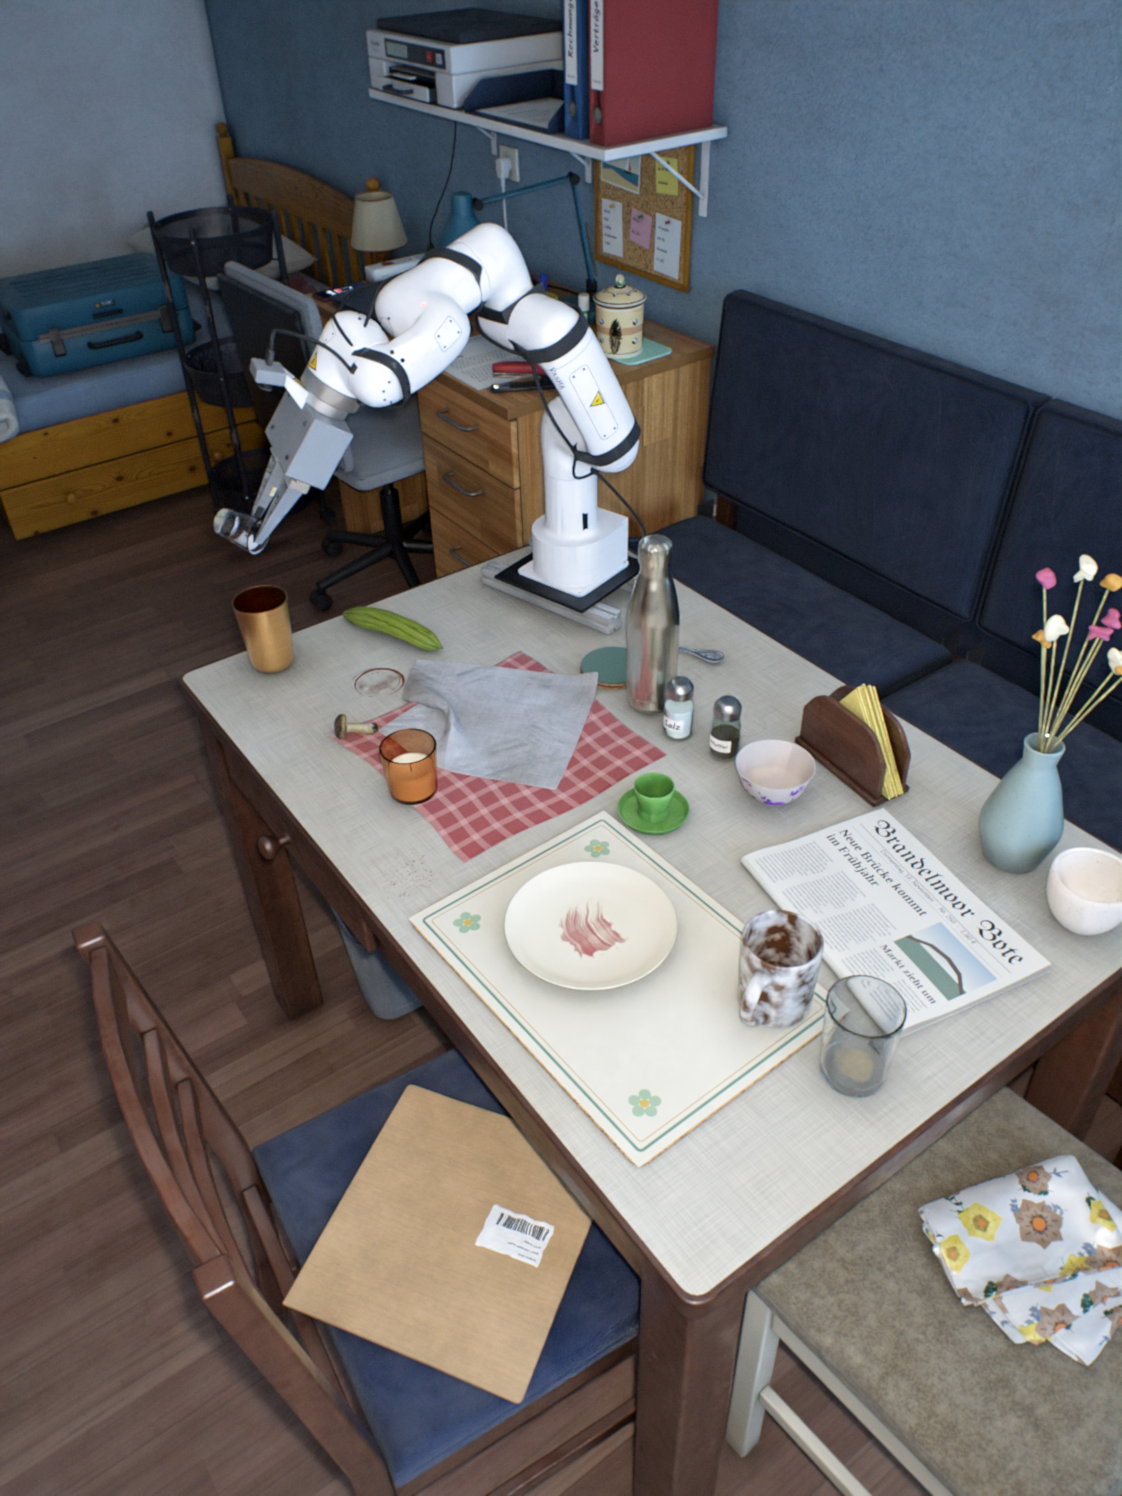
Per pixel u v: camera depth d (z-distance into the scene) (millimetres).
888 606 2537
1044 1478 1098
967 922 1276
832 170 2267
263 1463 1550
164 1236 1806
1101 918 1217
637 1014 1195
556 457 1697
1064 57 1824
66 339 3453
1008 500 2110
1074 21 1791
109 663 3068
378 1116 1430
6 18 3935
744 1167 1060
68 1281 1754
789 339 2376
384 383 1377
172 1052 1214
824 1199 1034
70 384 3463
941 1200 1307
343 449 1438
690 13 2284
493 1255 1282
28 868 2463
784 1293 1246
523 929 1277
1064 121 1863
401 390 1401
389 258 3812
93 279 3554
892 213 2192
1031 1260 1249
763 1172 1056
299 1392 951
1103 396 1987
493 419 2534
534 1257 1278
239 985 2196
